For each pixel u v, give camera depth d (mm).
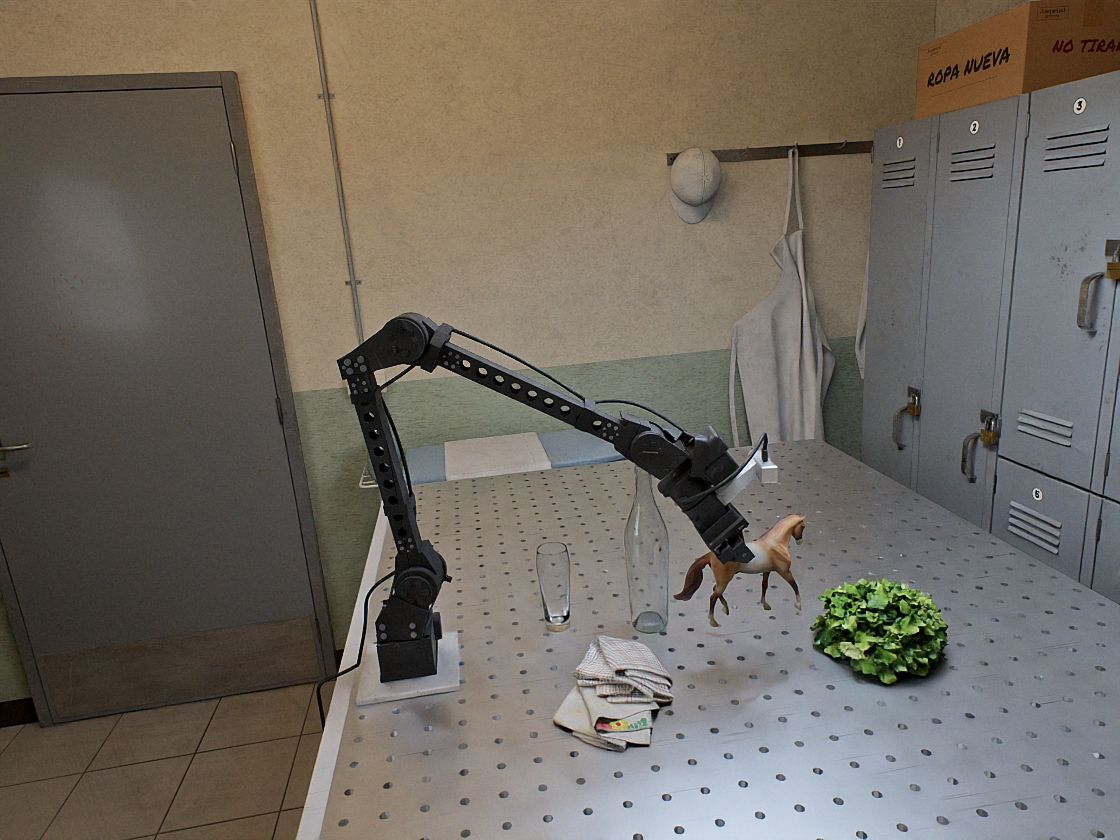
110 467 2411
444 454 2420
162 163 2221
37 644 2514
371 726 1082
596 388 2669
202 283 2321
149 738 2487
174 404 2396
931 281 2010
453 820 899
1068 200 1554
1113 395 1498
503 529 1754
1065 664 1112
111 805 2199
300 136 2304
